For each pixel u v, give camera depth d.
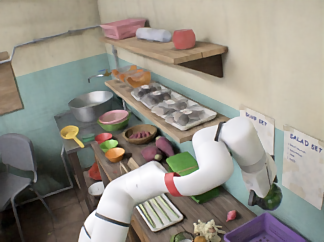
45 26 2.551
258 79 1.022
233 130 0.672
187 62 1.125
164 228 1.289
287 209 1.062
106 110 2.616
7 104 2.606
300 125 0.896
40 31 2.547
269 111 1.018
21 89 2.634
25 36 2.505
